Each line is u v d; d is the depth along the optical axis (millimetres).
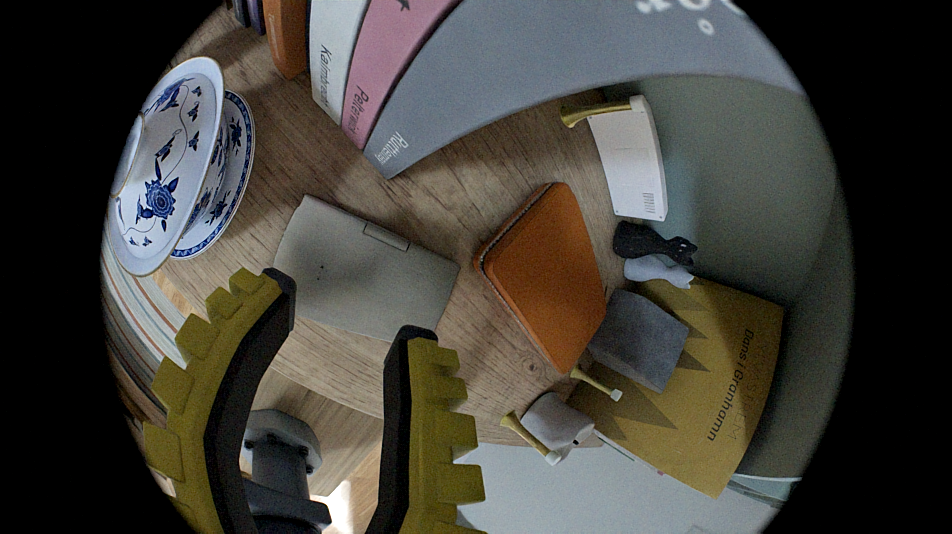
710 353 216
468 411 200
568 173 192
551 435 221
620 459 785
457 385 60
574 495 781
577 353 245
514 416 235
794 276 104
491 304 179
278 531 75
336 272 105
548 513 772
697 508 324
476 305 171
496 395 217
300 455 228
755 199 129
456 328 167
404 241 122
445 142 54
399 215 124
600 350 276
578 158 196
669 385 239
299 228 88
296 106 71
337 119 82
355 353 128
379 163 98
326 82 55
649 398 248
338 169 97
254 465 149
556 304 190
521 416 260
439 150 125
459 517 962
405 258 124
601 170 224
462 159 135
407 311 133
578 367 300
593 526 597
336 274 105
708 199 200
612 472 762
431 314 143
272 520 85
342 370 125
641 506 540
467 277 161
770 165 81
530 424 247
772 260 142
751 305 190
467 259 157
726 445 122
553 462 175
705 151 157
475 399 201
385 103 55
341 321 112
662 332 249
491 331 187
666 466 169
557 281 183
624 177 211
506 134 146
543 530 705
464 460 1245
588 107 148
